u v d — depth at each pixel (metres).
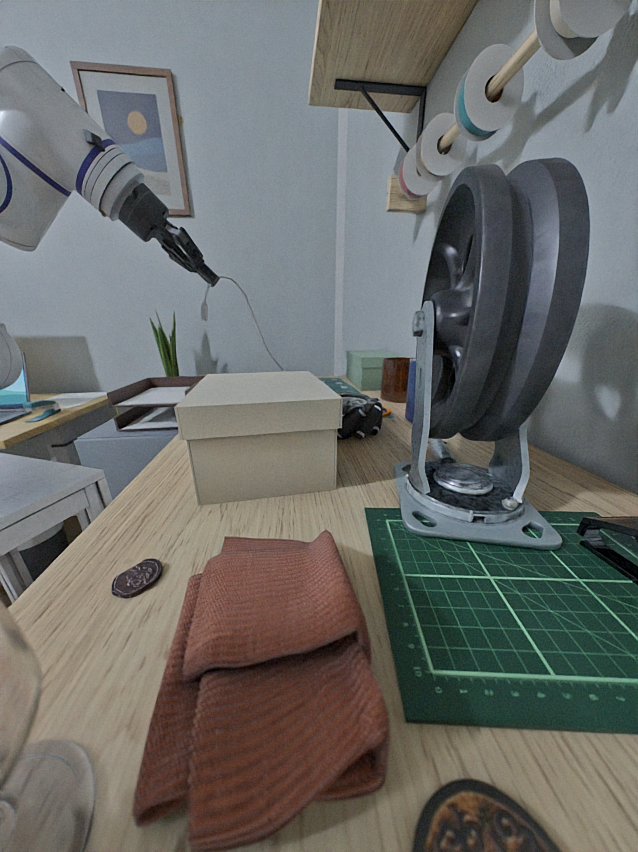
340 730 0.085
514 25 0.371
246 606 0.118
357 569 0.173
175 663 0.111
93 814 0.086
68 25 1.024
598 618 0.140
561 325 0.152
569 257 0.145
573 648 0.127
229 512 0.227
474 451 0.336
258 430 0.220
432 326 0.229
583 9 0.228
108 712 0.109
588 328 0.298
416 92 0.592
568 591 0.155
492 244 0.151
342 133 1.219
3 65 0.361
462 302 0.223
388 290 0.840
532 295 0.155
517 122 0.373
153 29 1.051
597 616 0.141
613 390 0.278
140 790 0.082
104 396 1.337
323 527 0.210
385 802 0.088
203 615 0.120
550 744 0.100
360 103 0.626
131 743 0.101
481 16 0.427
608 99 0.271
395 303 0.793
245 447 0.226
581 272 0.144
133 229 0.493
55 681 0.119
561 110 0.316
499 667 0.120
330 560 0.129
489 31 0.413
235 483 0.235
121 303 1.346
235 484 0.236
